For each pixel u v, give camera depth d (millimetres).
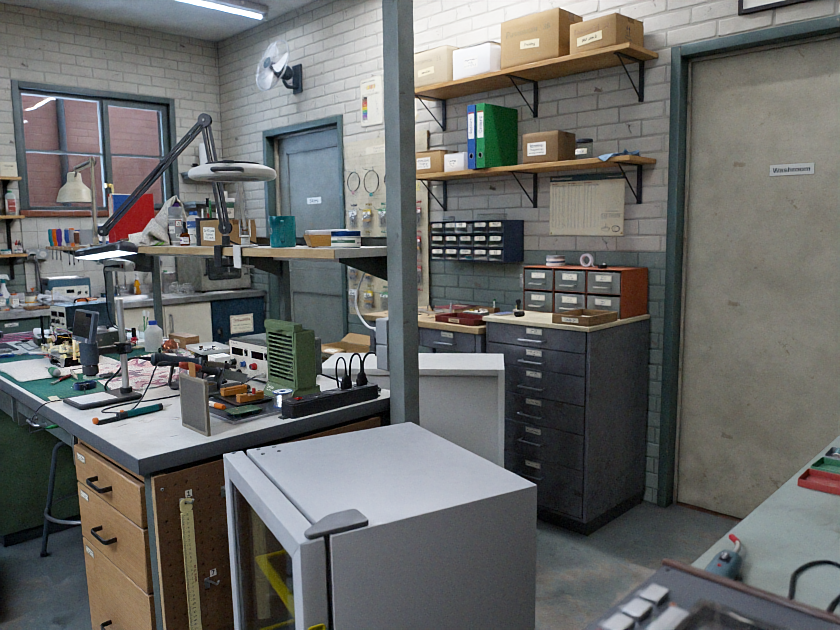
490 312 3643
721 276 2951
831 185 2607
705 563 928
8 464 2791
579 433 2813
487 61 3318
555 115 3369
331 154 4816
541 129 3432
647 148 3043
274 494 1188
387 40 1735
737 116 2830
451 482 1234
